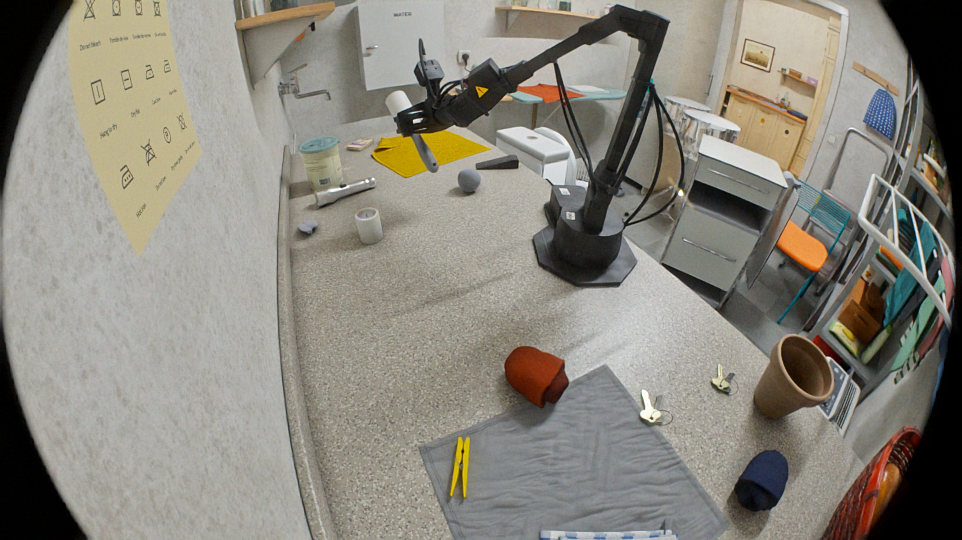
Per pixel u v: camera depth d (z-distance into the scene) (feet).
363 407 1.320
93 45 0.284
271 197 2.198
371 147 3.689
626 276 1.969
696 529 0.860
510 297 1.848
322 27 4.653
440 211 2.548
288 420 1.117
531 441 1.215
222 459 0.570
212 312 0.813
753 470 0.884
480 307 1.790
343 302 1.800
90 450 0.206
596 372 1.460
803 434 1.052
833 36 6.884
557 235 2.096
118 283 0.407
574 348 1.575
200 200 0.901
